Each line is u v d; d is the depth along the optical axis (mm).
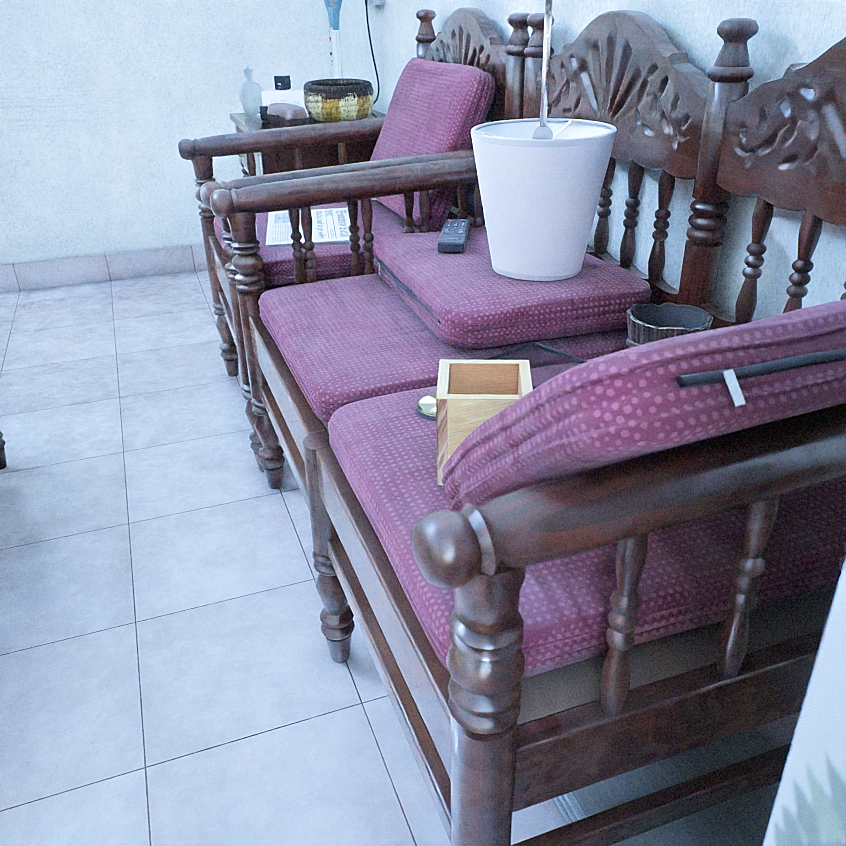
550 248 1174
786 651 720
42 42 2590
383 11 2389
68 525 1594
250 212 1423
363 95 2264
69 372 2247
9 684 1227
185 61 2752
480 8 1790
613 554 743
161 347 2398
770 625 753
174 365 2279
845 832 273
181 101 2801
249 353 1541
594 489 535
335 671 1238
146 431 1934
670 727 689
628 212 1299
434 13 1958
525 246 1177
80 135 2741
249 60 2819
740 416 498
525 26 1514
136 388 2149
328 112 2256
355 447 940
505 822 646
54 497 1684
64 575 1456
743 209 1134
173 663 1259
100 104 2721
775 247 1090
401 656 785
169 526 1585
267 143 1951
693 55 1175
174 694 1203
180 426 1954
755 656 715
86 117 2723
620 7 1317
